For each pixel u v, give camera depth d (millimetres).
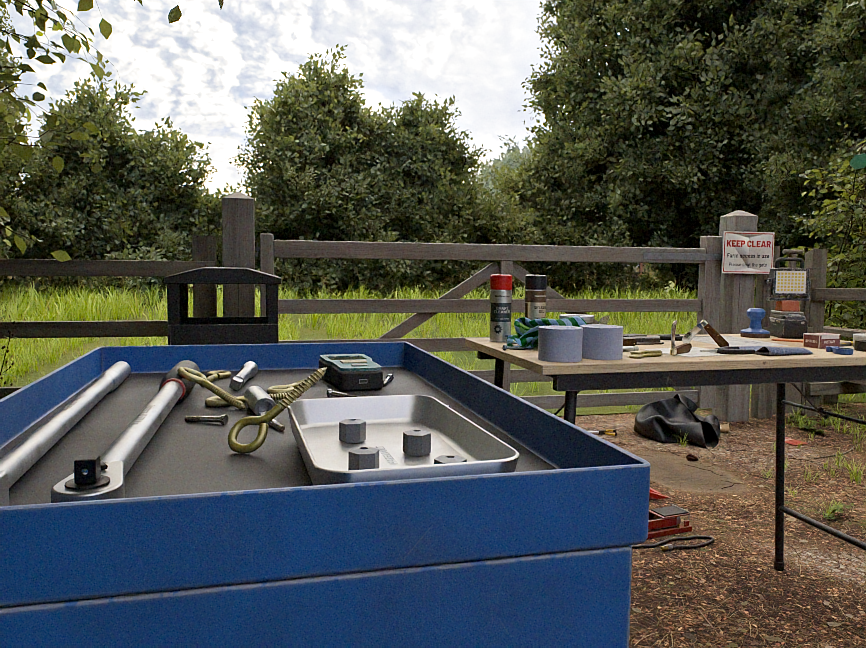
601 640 434
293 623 384
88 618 358
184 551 367
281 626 383
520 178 21117
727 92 18951
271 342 3330
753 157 18815
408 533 397
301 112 18435
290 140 17683
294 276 18140
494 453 508
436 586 404
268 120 18125
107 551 357
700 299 4748
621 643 438
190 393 870
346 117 19625
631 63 20149
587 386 1632
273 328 3328
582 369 1620
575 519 423
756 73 18226
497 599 414
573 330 1638
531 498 415
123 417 730
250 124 18482
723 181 19422
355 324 11454
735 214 4712
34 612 351
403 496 395
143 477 526
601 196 20143
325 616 389
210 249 3907
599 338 1686
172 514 364
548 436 581
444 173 20539
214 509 369
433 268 20345
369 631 396
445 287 19804
